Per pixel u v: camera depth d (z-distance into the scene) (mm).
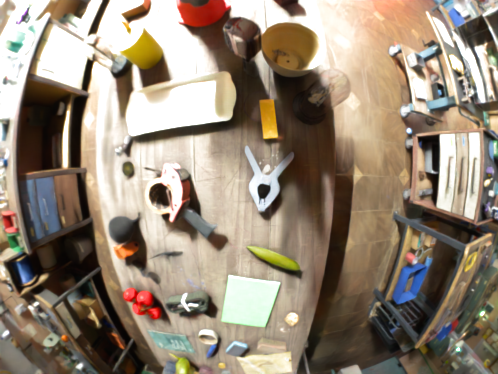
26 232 594
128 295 526
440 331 589
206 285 563
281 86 452
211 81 446
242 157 490
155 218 526
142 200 517
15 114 416
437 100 777
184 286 568
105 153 493
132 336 1648
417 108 914
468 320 713
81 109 1171
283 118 469
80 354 761
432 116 913
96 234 1381
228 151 488
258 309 564
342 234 1317
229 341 618
